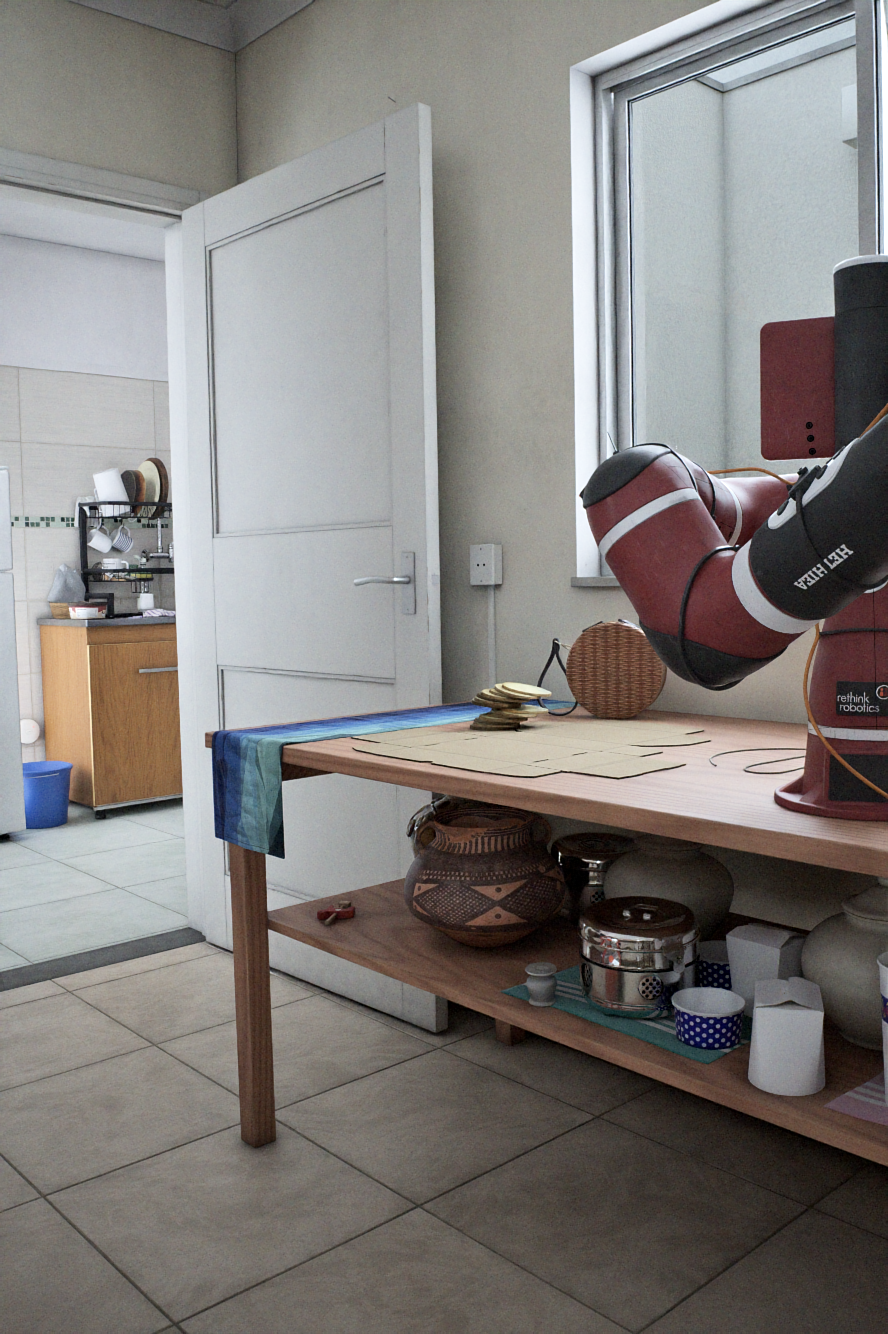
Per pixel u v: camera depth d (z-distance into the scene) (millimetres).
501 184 2434
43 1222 1798
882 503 772
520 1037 2494
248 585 2940
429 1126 2115
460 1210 1825
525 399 2427
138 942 3234
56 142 2834
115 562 5285
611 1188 1881
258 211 2802
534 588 2445
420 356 2420
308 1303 1588
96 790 4875
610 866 1848
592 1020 1540
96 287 5320
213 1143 2060
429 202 2407
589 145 2319
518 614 2486
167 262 3212
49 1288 1623
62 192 2880
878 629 1224
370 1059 2420
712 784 1428
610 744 1760
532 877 1793
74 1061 2424
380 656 2582
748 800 1323
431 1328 1529
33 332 5129
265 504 2881
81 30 2859
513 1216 1804
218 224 2931
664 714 2140
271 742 1858
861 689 1227
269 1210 1833
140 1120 2151
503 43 2400
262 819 1878
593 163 2330
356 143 2522
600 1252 1699
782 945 1515
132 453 5481
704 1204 1823
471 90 2481
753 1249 1696
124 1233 1768
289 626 2824
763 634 931
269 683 2922
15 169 2755
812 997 1318
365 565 2598
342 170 2563
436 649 2481
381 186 2489
